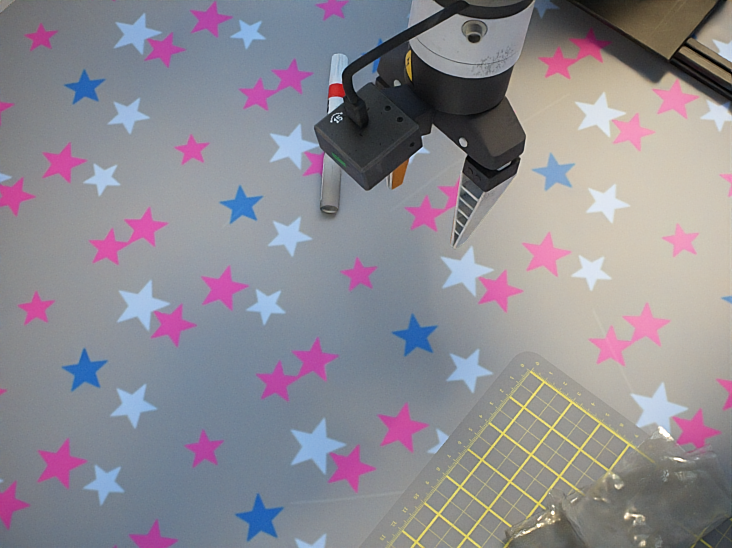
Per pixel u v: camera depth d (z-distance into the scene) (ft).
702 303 2.859
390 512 2.679
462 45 1.915
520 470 2.706
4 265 2.968
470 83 1.992
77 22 3.250
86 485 2.740
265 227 2.983
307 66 3.166
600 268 2.905
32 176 3.065
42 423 2.803
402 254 2.940
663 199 2.972
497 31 1.895
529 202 2.983
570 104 3.090
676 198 2.972
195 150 3.078
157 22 3.240
